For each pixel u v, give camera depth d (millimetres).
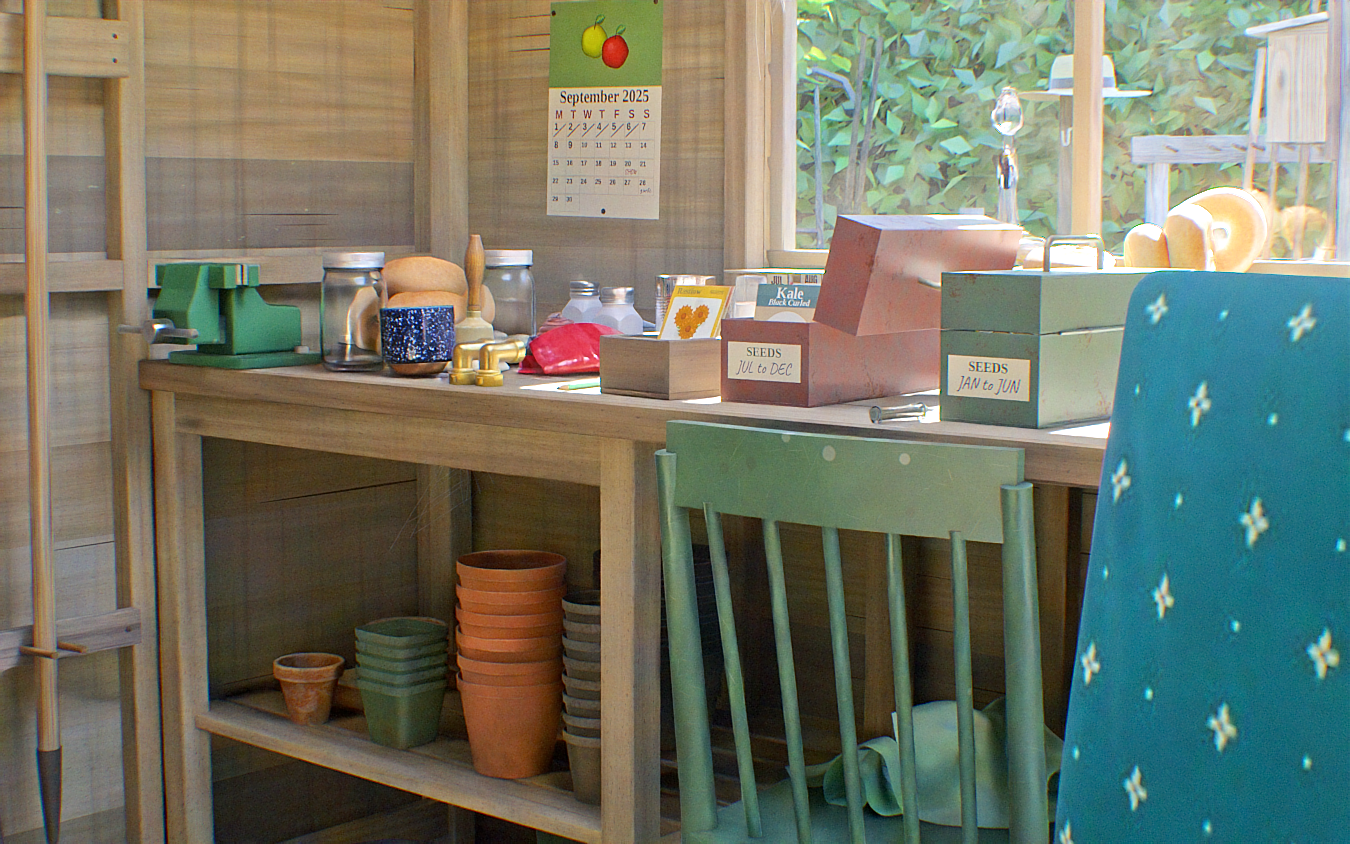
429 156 2769
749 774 1764
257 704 2509
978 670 2325
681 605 1755
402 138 2773
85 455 2400
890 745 1891
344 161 2691
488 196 2804
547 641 2174
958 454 1548
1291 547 1018
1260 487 1048
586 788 2087
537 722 2183
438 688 2325
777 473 1647
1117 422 1198
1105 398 1743
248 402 2301
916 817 1662
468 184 2830
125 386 2397
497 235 2799
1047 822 1585
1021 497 1517
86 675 2422
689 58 2540
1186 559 1099
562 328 2250
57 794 2297
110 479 2431
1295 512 1018
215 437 2469
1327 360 1017
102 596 2433
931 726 1925
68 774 2410
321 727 2418
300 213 2638
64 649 2285
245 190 2563
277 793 2679
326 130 2664
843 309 1801
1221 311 1117
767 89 2468
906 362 1978
